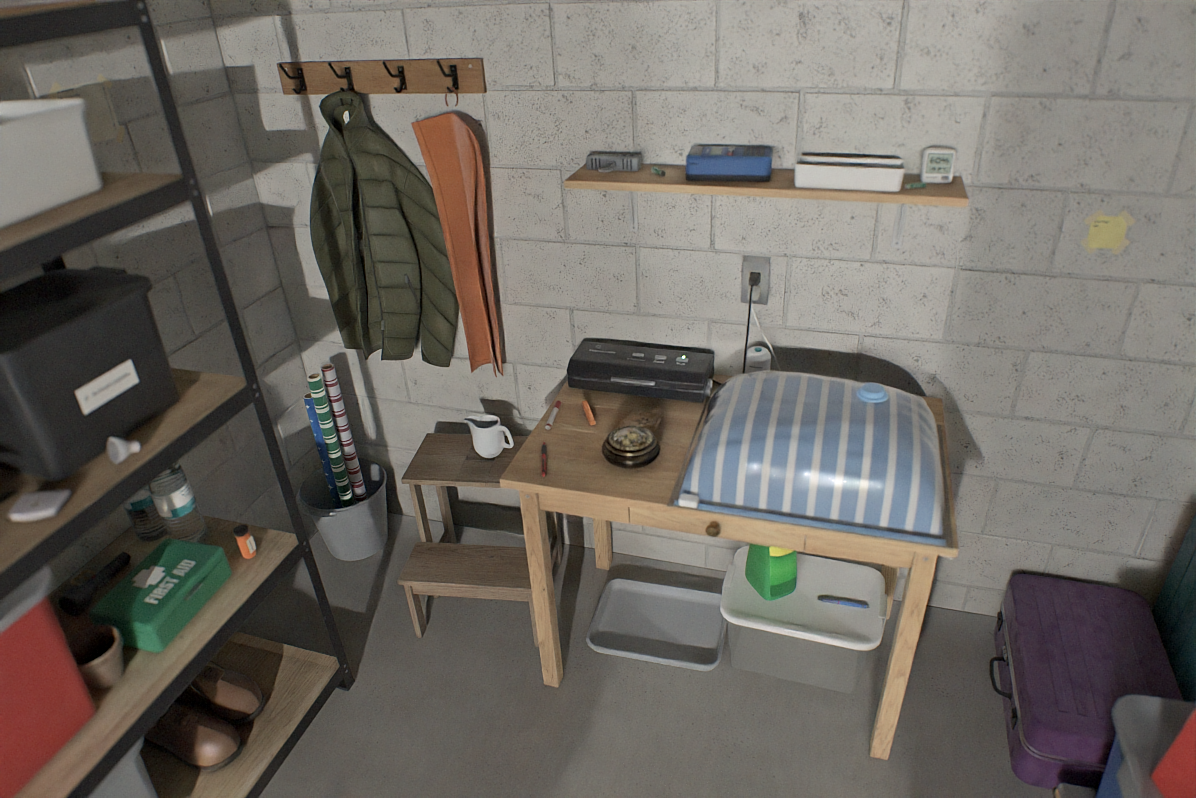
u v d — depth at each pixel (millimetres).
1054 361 1904
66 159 1346
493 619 2448
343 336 2493
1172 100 1561
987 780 1899
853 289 1967
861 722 2064
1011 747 1939
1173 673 1875
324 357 2627
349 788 1968
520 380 2429
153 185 1437
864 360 2055
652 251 2080
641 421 1986
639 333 2218
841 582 2178
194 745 1881
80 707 1474
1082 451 1999
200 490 2280
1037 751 1813
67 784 1385
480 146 2074
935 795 1875
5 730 1321
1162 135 1594
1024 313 1868
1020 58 1605
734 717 2100
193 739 1888
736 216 1962
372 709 2175
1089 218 1717
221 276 1596
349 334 2479
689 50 1797
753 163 1750
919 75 1680
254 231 2376
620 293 2171
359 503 2563
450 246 2150
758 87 1797
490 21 1897
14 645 1311
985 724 2035
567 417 2039
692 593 2464
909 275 1907
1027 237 1780
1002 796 1860
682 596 2478
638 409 2023
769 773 1953
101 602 1672
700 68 1810
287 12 2044
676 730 2075
